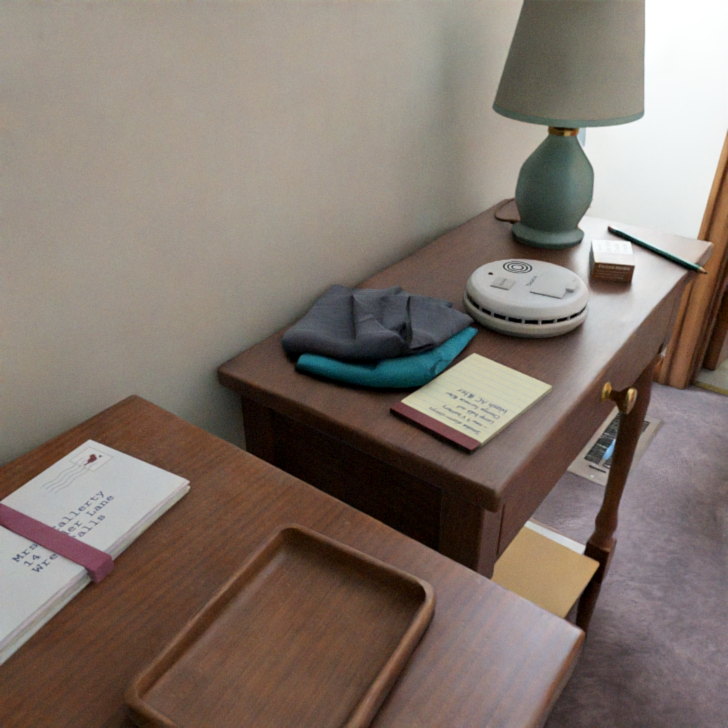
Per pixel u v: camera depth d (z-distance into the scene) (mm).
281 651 387
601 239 949
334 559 435
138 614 414
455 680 379
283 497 496
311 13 672
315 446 680
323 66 708
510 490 550
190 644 385
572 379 663
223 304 700
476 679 379
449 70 896
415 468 572
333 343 669
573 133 874
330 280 832
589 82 784
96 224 557
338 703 362
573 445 747
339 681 372
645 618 1406
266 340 722
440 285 830
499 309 721
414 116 865
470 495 548
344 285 859
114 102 537
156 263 616
